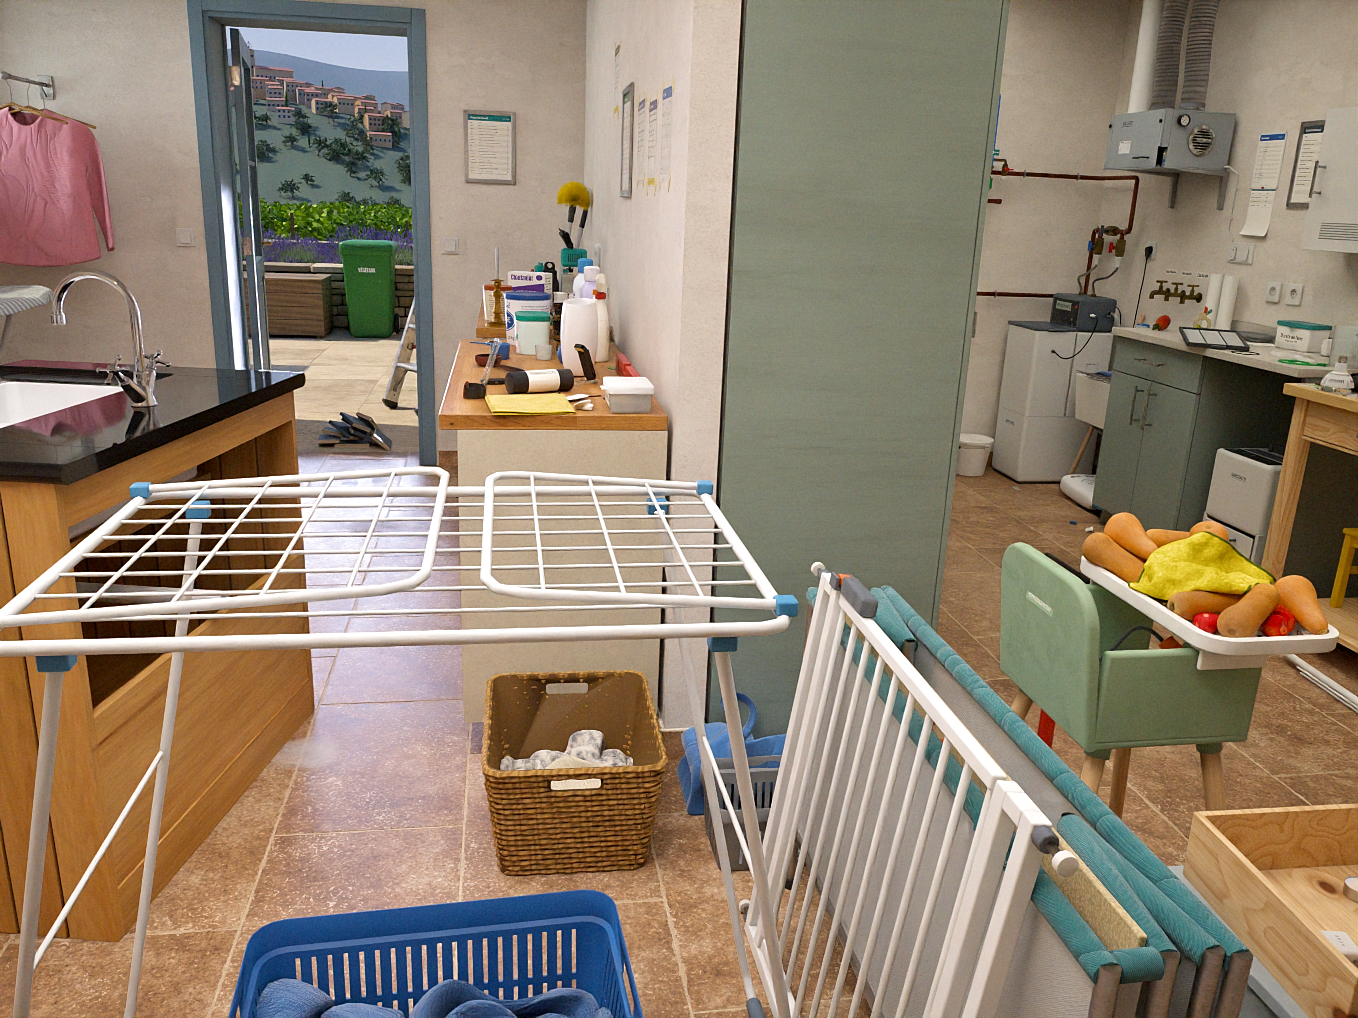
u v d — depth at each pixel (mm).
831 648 1766
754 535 2492
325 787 2428
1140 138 4556
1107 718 1649
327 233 25789
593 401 2542
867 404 2444
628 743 2523
